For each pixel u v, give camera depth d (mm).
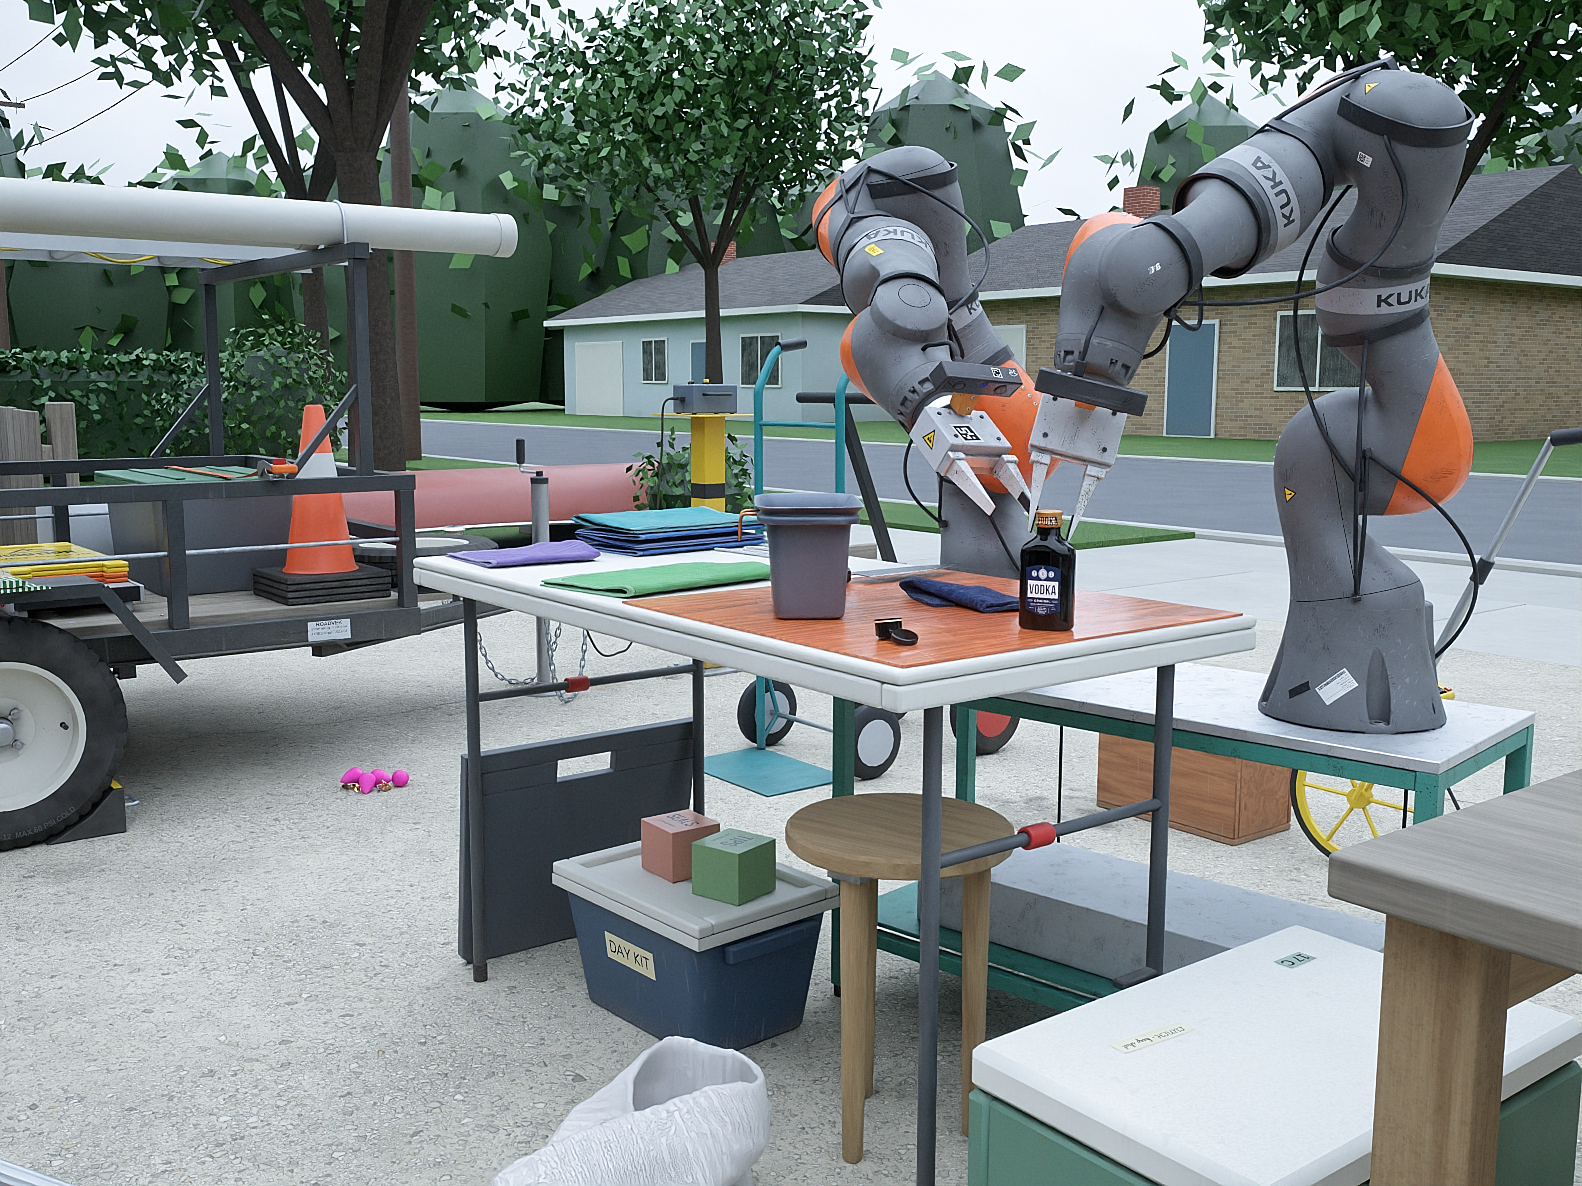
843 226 2121
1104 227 1694
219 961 2629
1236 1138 1279
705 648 1767
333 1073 2204
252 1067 2223
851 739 2424
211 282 4627
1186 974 1633
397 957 2648
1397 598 1915
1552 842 939
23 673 3255
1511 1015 1529
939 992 2500
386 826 3428
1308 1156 1249
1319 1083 1380
